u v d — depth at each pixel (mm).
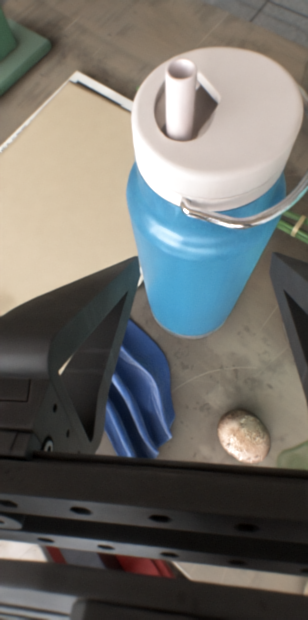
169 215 165
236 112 140
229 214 155
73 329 89
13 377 81
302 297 106
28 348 78
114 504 60
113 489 62
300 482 62
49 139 446
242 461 301
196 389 349
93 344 121
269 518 56
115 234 397
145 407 346
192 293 228
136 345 365
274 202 176
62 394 86
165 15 512
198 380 352
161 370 353
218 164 133
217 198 144
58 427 84
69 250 396
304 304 105
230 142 135
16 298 383
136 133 143
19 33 502
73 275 386
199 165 134
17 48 493
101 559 789
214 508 58
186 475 62
